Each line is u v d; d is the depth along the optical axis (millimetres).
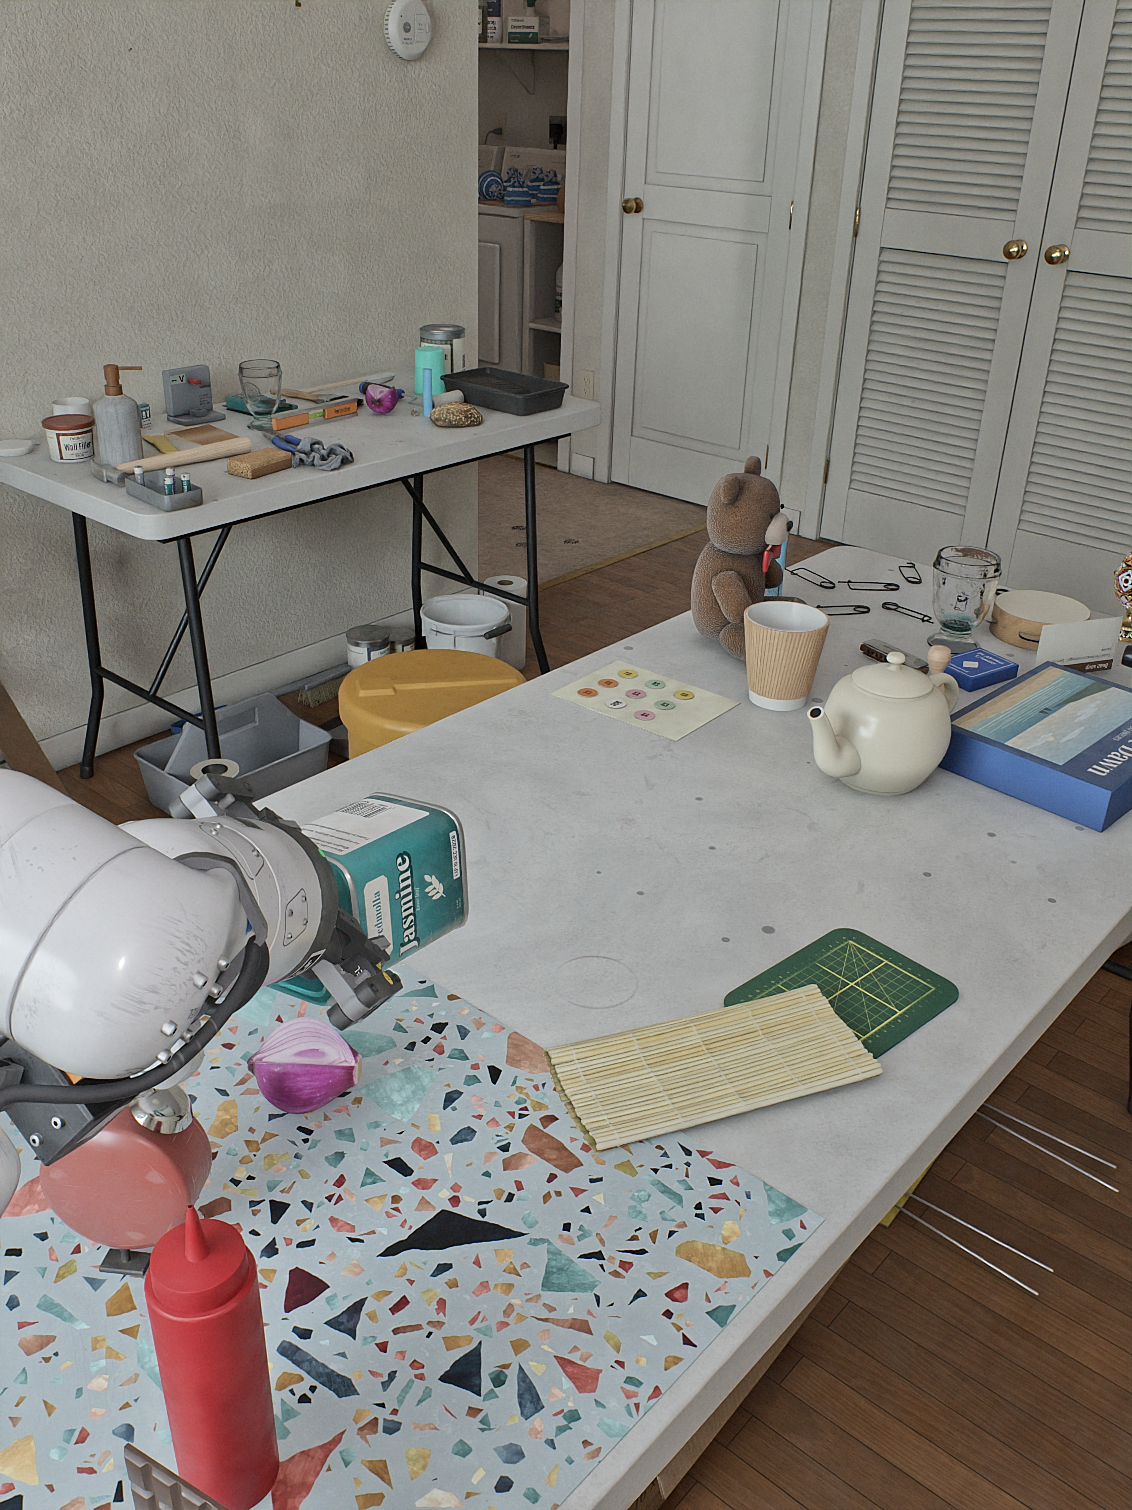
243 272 2907
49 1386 778
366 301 3190
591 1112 983
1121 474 3805
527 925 1210
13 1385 778
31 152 2475
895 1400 1614
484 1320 829
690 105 4309
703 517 4727
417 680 2468
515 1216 905
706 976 1150
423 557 3629
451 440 2715
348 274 3123
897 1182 965
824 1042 1055
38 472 2441
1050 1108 2080
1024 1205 1900
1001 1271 1779
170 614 3061
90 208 2597
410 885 750
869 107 3914
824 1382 1635
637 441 4917
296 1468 738
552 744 1529
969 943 1203
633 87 4422
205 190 2772
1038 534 4019
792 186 4165
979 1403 1613
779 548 1748
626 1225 900
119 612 2956
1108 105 3497
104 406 2420
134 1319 822
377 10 2941
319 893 569
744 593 1694
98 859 386
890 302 4087
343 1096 1004
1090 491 3877
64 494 2383
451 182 3266
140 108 2606
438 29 3083
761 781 1464
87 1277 849
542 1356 807
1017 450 3972
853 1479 1522
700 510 4800
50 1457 739
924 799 1438
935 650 1631
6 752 2318
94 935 371
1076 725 1496
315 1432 758
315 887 565
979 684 1692
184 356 2866
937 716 1395
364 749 2415
